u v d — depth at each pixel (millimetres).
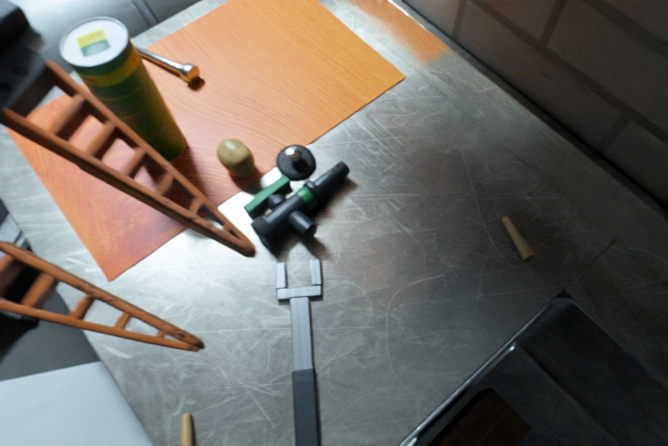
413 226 599
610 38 449
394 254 584
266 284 571
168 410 514
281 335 546
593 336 567
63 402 628
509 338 540
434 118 667
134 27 886
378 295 563
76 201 619
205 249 591
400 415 509
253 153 646
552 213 604
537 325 643
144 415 513
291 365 532
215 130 662
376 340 542
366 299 562
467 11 570
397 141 652
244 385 524
